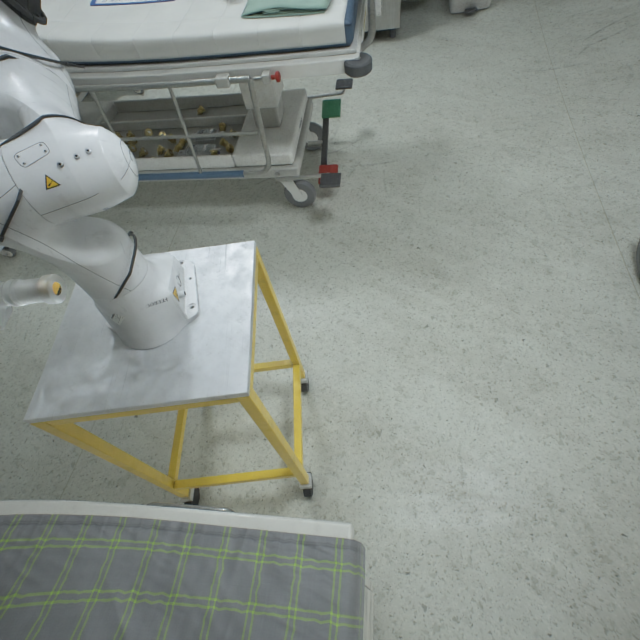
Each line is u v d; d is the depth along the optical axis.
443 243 1.879
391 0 2.807
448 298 1.706
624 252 1.723
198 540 0.485
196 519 0.499
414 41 2.969
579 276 1.685
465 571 1.183
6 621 0.477
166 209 2.272
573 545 1.191
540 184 2.008
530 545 1.199
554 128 2.228
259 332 1.732
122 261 0.675
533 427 1.377
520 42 2.752
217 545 0.479
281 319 1.170
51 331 1.882
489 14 3.017
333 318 1.724
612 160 2.032
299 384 1.349
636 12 2.671
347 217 2.059
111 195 0.574
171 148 2.121
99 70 1.610
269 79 1.494
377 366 1.572
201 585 0.460
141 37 1.511
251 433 1.488
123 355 0.811
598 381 1.436
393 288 1.772
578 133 2.178
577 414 1.383
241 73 1.523
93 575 0.482
